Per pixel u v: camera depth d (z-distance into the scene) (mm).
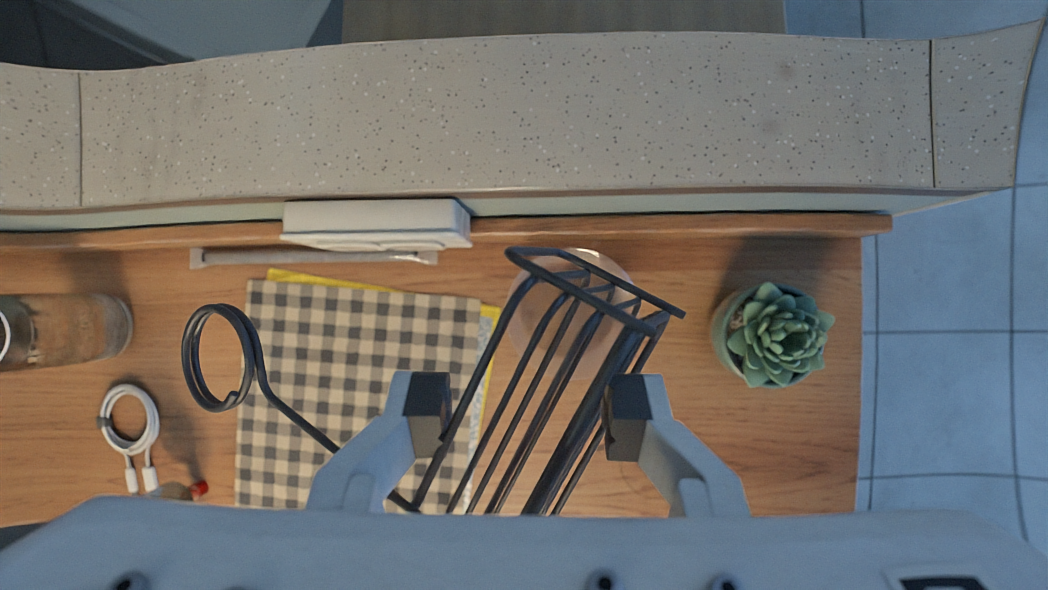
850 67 346
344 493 118
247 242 500
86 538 100
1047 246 1424
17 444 546
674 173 354
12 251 521
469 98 361
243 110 370
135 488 532
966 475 1446
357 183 366
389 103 364
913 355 1451
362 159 366
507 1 607
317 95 367
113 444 524
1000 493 1442
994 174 341
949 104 342
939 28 1431
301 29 762
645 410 137
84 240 485
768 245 497
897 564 96
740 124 351
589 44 356
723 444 503
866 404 1461
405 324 515
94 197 379
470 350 512
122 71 376
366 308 517
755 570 97
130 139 376
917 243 1445
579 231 458
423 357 515
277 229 473
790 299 417
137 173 376
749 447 501
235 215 455
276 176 370
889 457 1459
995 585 94
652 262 504
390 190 365
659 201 411
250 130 370
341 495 118
